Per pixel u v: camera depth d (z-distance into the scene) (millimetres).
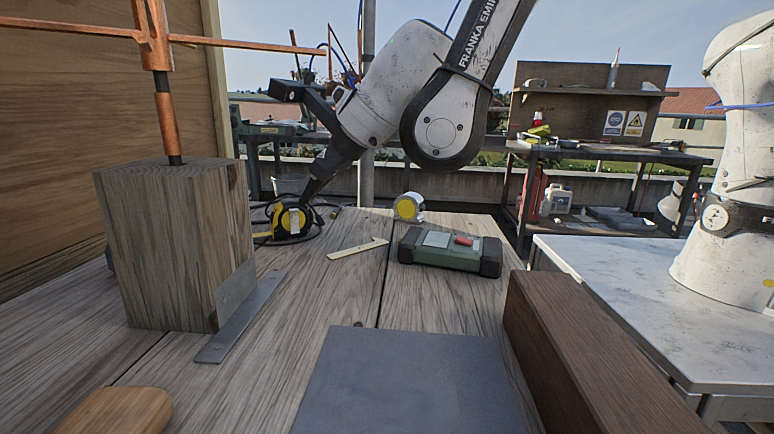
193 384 295
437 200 3287
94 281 448
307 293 439
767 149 429
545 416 265
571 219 2782
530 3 341
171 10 762
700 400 351
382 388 297
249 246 419
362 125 473
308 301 422
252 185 2604
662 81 2716
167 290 344
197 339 349
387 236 633
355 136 481
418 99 380
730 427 1240
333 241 601
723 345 387
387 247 585
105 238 630
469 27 351
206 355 325
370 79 461
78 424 223
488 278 494
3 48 457
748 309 459
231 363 320
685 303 469
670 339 394
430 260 513
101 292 424
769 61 426
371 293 444
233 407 275
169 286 342
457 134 371
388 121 474
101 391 249
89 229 596
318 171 501
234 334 355
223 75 935
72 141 557
